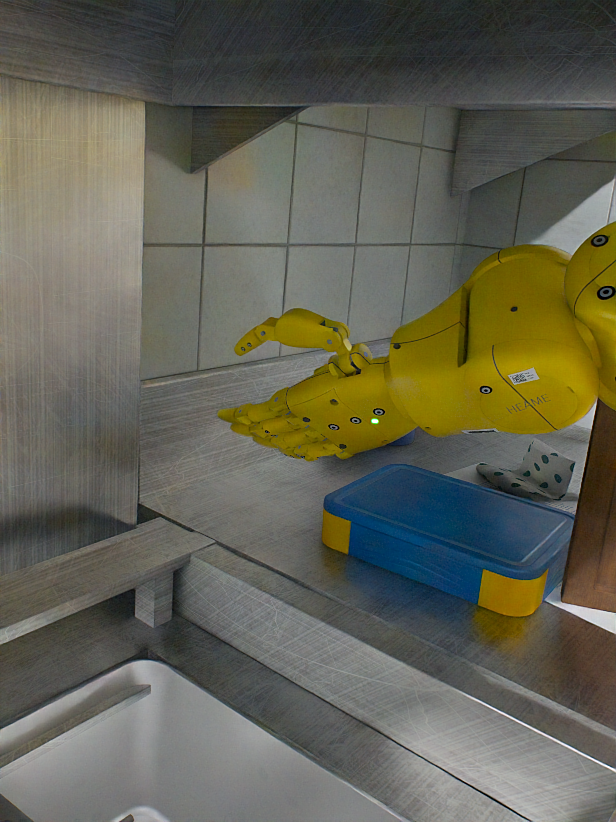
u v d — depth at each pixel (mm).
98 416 769
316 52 614
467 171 1276
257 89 658
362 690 666
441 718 617
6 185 639
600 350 433
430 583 751
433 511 809
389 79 577
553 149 1181
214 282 930
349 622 685
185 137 845
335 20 598
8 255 655
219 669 730
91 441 769
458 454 1155
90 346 741
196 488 945
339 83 605
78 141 680
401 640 664
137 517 896
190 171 855
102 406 770
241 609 749
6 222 646
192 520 856
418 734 635
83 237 707
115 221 730
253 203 950
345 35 594
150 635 774
